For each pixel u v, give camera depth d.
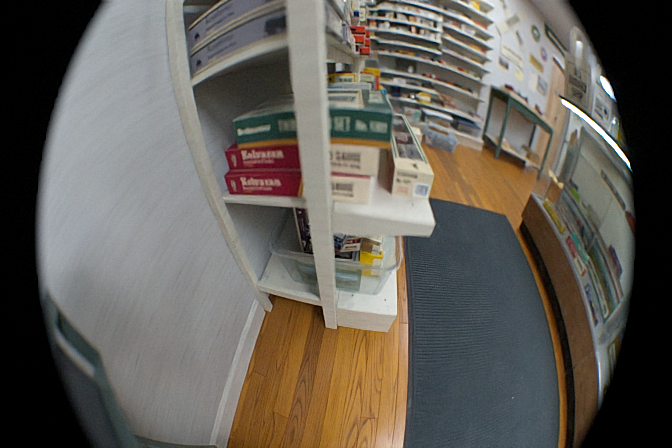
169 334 0.234
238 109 0.404
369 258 0.548
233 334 0.468
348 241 0.553
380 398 0.457
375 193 0.352
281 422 0.410
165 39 0.119
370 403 0.450
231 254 0.463
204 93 0.273
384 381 0.492
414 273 0.746
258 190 0.355
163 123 0.192
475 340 0.513
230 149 0.321
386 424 0.400
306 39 0.154
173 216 0.257
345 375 0.515
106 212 0.102
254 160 0.326
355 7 0.541
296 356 0.558
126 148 0.124
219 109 0.335
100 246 0.091
